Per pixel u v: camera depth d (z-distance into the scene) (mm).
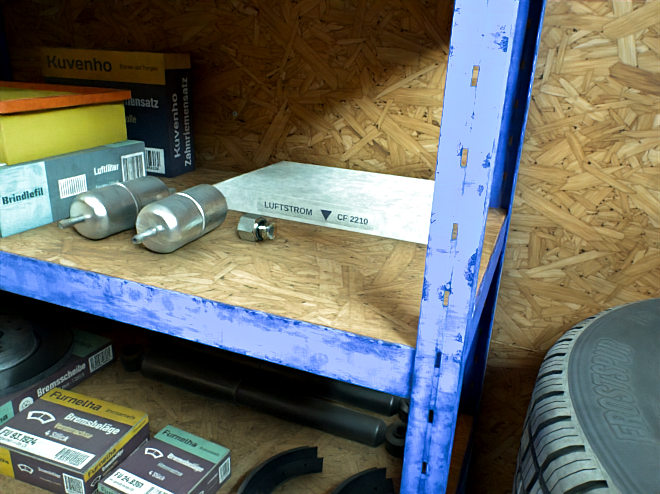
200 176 897
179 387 926
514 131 749
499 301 836
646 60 669
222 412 893
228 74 892
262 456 802
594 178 732
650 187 710
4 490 723
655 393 456
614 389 445
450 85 338
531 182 764
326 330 434
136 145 750
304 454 766
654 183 707
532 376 854
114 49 906
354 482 715
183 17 890
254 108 893
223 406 908
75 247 575
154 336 1032
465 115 340
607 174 725
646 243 733
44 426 768
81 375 950
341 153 859
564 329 812
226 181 753
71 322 1153
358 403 896
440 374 404
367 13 778
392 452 806
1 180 579
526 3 696
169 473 702
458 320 385
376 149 835
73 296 536
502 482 935
